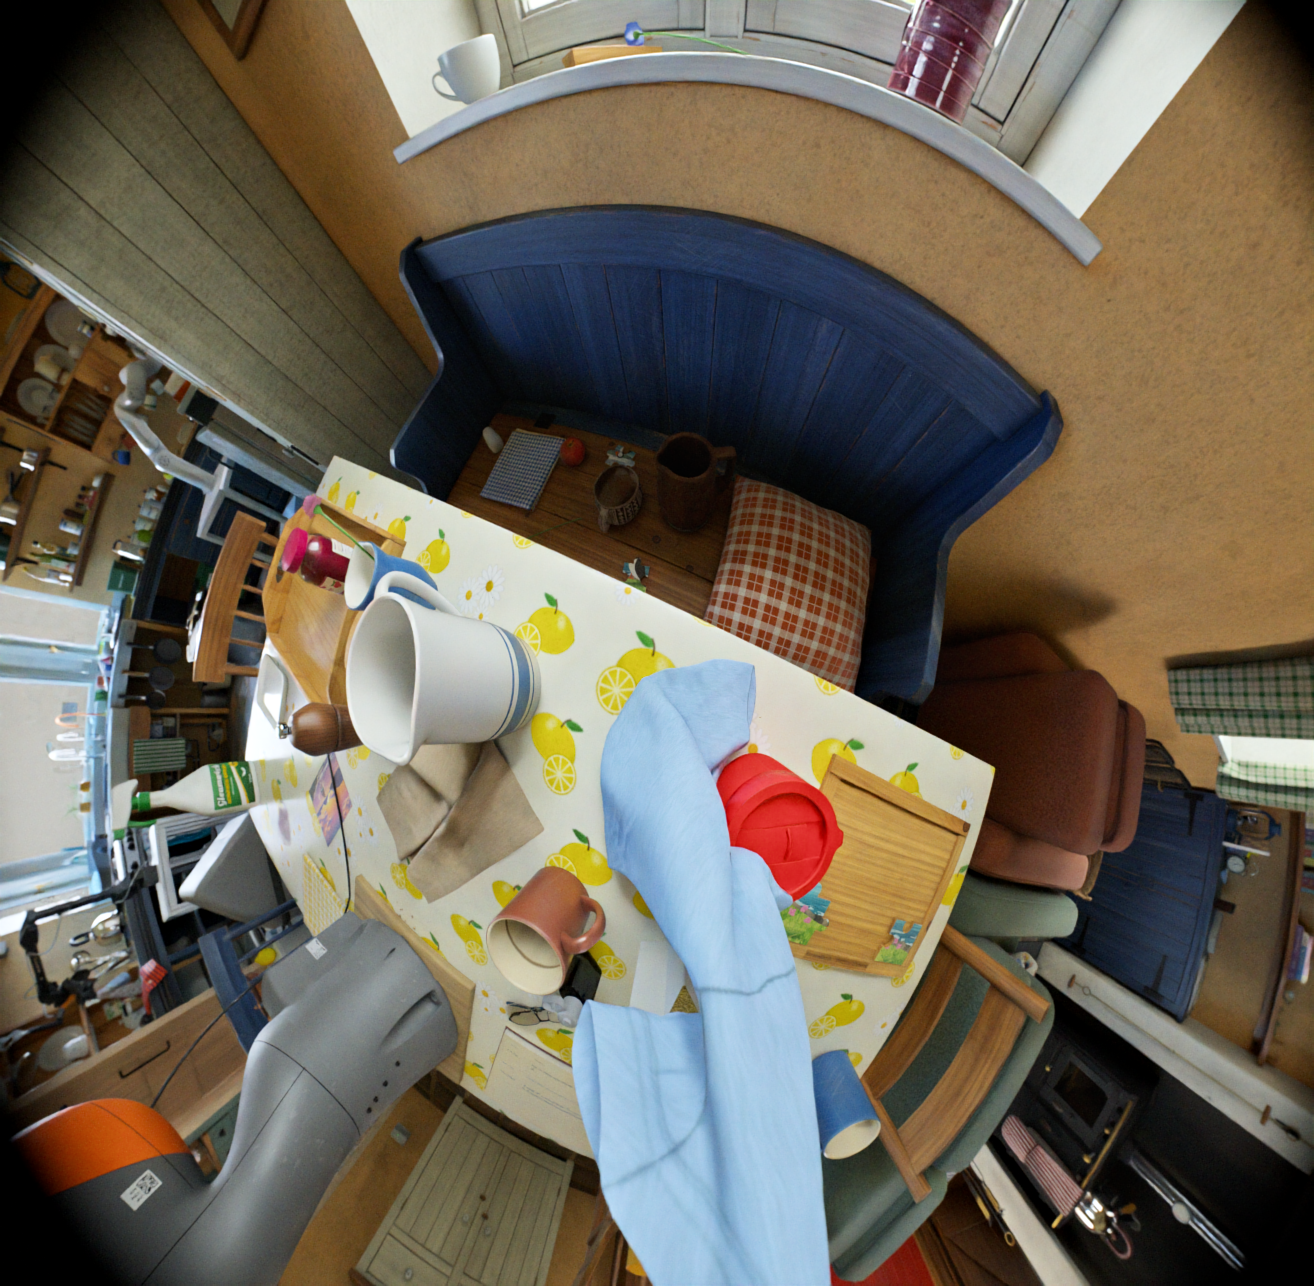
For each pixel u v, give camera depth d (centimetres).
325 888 22.9
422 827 26.2
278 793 25.8
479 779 26.1
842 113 9.4
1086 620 37.0
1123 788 20.5
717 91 10.6
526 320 45.2
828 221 19.3
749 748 28.7
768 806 17.6
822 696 29.4
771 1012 6.0
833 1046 21.6
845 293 24.2
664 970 21.0
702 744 25.7
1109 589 27.7
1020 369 19.1
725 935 8.6
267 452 52.1
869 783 27.0
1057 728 34.4
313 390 35.7
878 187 13.8
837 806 27.2
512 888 26.1
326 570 25.1
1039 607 46.5
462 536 32.5
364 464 60.1
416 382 65.9
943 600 39.6
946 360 23.6
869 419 40.3
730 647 30.2
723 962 7.6
